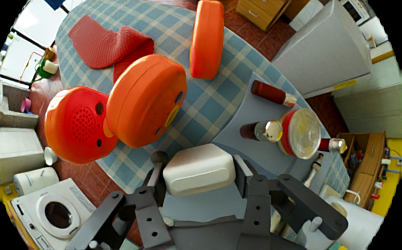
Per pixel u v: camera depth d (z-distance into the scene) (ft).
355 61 1.139
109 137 0.555
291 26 3.888
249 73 0.721
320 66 2.023
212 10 0.417
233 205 0.685
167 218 0.671
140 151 0.683
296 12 3.130
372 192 1.179
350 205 0.424
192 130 0.697
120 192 0.243
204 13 0.415
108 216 0.173
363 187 1.471
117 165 0.674
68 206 2.323
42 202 1.565
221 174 0.310
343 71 1.548
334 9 0.942
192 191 0.314
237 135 0.701
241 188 0.307
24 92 2.924
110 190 3.415
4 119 1.337
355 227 0.256
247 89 0.711
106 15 0.709
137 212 0.176
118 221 0.224
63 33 0.689
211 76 0.545
